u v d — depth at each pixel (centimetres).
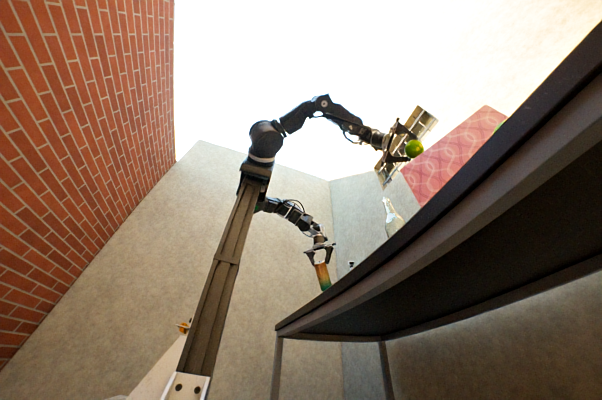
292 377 125.7
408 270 30.6
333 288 50.3
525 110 16.5
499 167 19.1
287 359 134.2
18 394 65.4
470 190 22.2
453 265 37.3
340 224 246.3
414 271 30.9
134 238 150.9
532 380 44.9
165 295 132.7
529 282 48.5
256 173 62.3
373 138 64.1
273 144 60.4
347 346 147.5
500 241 30.7
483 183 20.8
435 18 150.4
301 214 97.4
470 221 21.4
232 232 48.2
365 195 207.4
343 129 68.6
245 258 185.6
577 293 42.7
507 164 18.3
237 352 125.6
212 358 28.0
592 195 21.5
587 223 26.5
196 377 24.9
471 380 60.9
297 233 233.4
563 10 58.2
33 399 66.8
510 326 56.5
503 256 35.1
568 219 25.8
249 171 61.8
